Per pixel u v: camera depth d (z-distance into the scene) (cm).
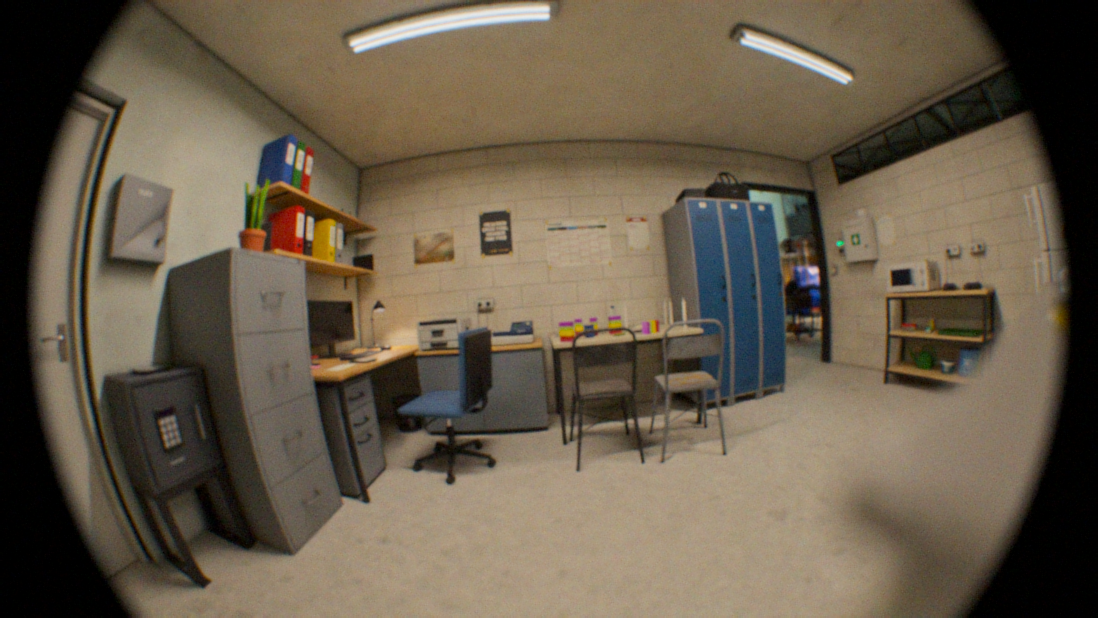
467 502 139.1
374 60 134.6
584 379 277.6
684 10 113.8
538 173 276.7
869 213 211.3
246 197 99.2
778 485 113.0
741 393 231.9
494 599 75.7
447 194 273.6
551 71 174.7
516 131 252.5
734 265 231.7
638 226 279.7
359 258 260.1
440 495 144.8
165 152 62.4
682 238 244.2
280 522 78.0
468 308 274.3
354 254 266.2
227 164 107.1
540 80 183.9
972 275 98.3
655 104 214.6
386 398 270.9
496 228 275.1
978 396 7.0
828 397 195.0
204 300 76.7
